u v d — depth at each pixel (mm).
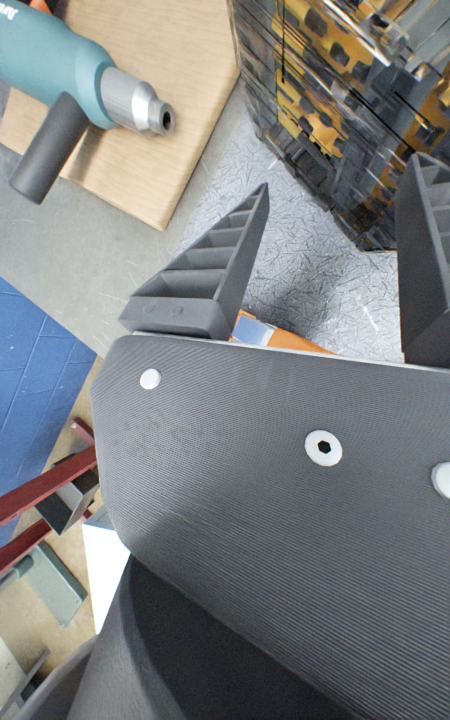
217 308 68
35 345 1024
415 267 63
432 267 53
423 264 58
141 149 250
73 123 223
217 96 220
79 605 1547
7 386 1027
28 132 304
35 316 946
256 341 181
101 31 257
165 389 51
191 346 55
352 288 206
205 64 220
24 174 219
